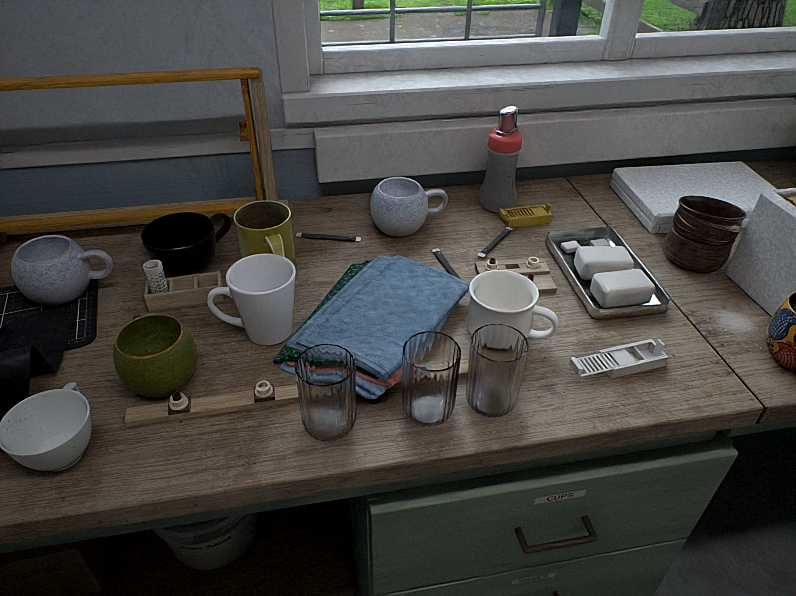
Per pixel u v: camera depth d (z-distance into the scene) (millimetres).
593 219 1090
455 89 1046
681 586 1455
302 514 1391
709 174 1148
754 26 4702
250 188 1108
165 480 653
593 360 785
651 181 1122
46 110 958
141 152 1023
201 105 999
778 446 1785
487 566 894
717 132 1180
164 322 759
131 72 870
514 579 939
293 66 985
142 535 1345
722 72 1127
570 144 1135
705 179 1131
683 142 1180
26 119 961
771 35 1200
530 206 1089
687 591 1446
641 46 1163
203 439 696
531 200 1141
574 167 1213
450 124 1080
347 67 1082
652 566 1007
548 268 946
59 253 907
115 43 917
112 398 743
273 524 1370
